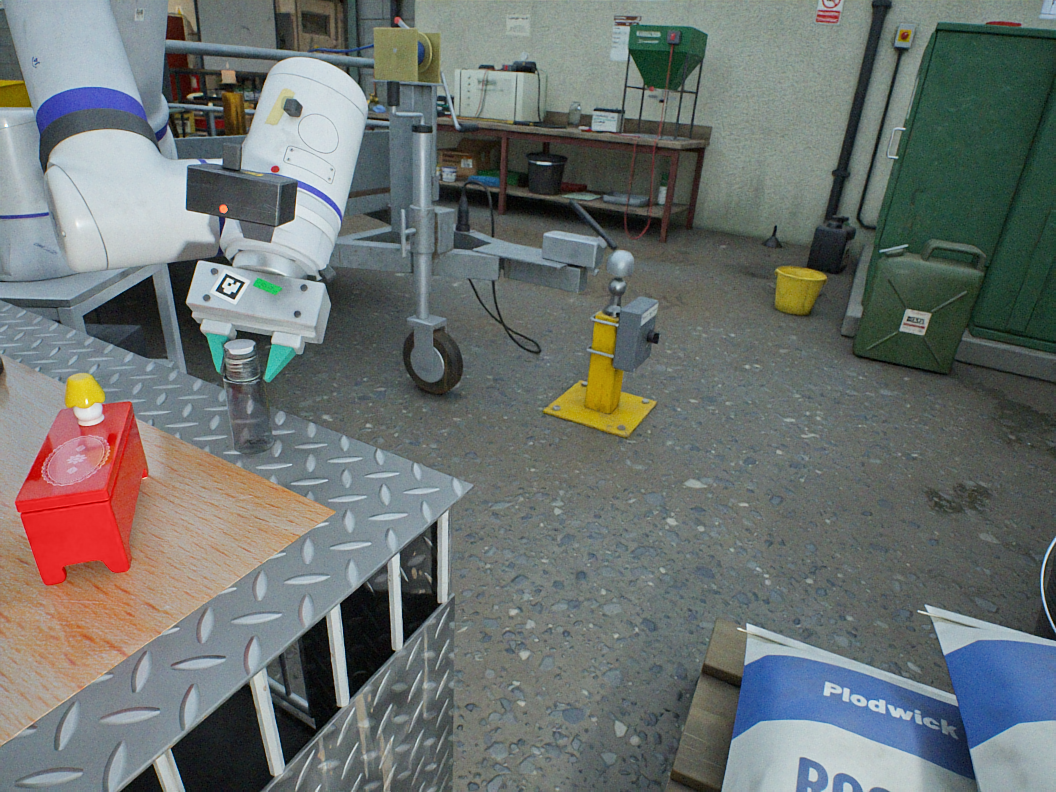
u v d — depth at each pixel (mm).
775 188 4335
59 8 564
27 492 371
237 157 443
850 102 3934
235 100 2456
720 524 1375
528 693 952
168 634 368
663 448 1661
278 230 523
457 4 4938
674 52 3799
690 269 3482
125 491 428
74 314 1024
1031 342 2336
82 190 534
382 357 2076
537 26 4705
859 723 626
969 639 627
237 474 522
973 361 2414
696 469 1577
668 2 4222
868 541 1352
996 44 2155
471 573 1183
